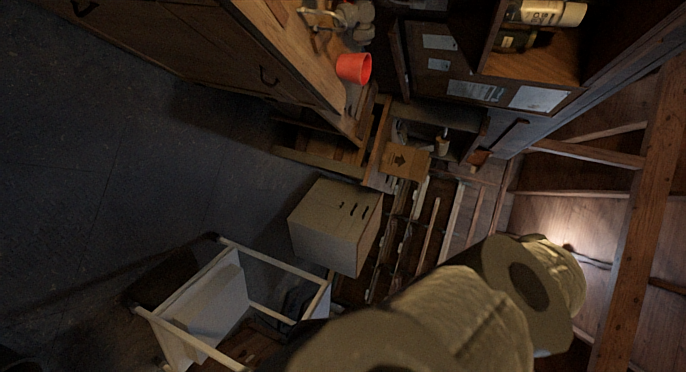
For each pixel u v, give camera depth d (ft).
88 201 3.752
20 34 2.821
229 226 6.583
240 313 6.047
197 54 2.829
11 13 2.733
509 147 8.205
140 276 4.755
